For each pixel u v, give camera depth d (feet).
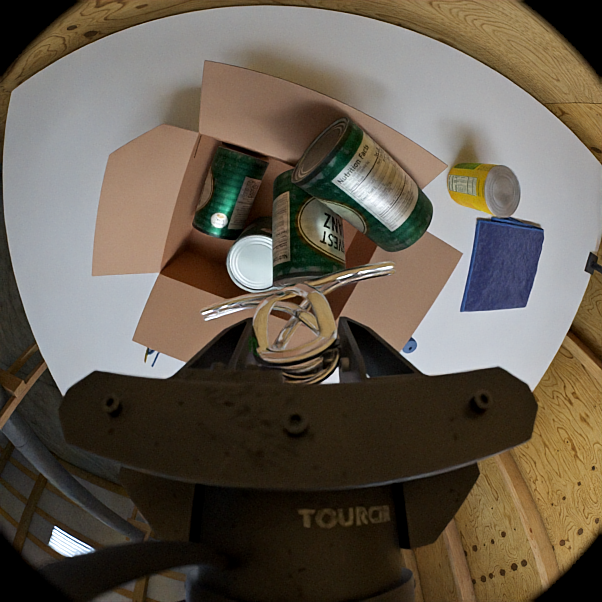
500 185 0.834
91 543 5.779
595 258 1.274
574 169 0.978
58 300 1.384
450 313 1.523
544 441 2.081
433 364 1.725
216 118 0.676
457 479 0.184
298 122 0.649
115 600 3.557
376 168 0.561
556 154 0.958
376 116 0.994
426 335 1.596
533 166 1.035
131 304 1.425
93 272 0.760
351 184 0.575
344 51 0.822
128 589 4.512
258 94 0.574
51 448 8.661
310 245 0.727
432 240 0.834
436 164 0.641
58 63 0.567
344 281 0.444
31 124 0.742
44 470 2.308
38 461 2.217
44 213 1.077
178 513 0.166
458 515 3.217
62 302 1.393
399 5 0.589
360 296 1.041
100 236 0.713
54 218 1.107
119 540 6.745
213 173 0.924
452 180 1.082
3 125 1.009
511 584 1.154
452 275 1.397
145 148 0.651
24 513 4.493
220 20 0.690
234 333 0.355
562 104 0.704
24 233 1.109
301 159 0.701
